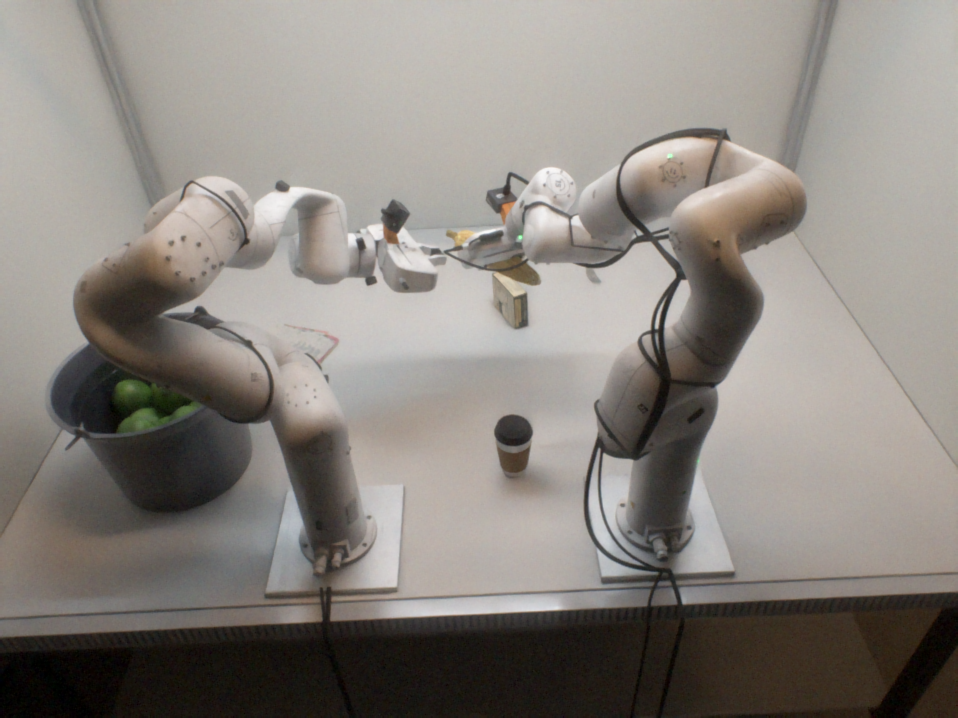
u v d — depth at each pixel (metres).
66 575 1.187
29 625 1.124
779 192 0.818
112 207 1.692
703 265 0.792
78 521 1.270
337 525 1.126
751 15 1.667
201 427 1.184
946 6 1.259
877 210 1.505
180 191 0.887
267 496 1.296
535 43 1.692
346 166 1.870
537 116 1.802
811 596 1.111
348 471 1.091
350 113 1.783
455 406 1.454
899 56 1.403
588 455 1.341
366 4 1.629
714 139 0.904
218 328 0.992
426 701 1.555
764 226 0.812
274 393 0.950
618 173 0.906
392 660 1.627
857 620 1.904
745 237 0.803
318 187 1.905
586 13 1.654
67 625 1.122
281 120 1.790
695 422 1.005
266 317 1.706
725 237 0.780
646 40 1.695
